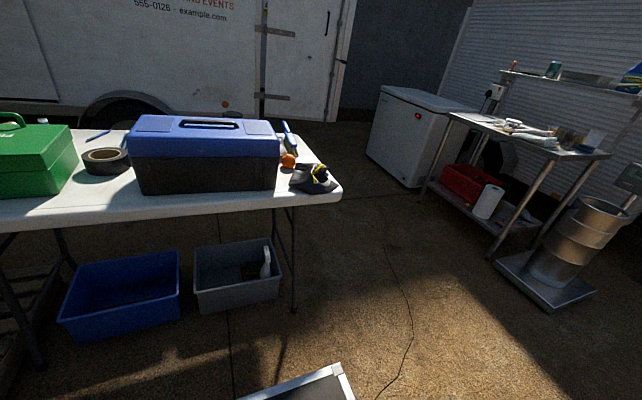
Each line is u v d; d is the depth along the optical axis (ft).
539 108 7.644
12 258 4.409
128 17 5.946
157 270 4.382
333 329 4.194
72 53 5.925
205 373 3.413
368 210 7.372
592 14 6.466
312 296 4.666
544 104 7.524
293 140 3.741
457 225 7.408
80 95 6.366
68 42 5.809
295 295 4.208
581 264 5.041
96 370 3.264
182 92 7.112
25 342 3.243
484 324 4.712
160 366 3.403
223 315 4.116
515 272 5.653
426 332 4.401
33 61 5.704
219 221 6.012
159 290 4.302
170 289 4.348
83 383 3.135
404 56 14.533
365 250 5.921
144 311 3.590
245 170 2.635
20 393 2.973
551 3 7.195
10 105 6.001
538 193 10.312
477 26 9.150
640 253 7.614
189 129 2.456
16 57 5.580
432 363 3.972
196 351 3.619
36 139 2.249
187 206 2.458
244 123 2.821
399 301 4.860
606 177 6.463
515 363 4.172
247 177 2.689
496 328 4.678
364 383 3.596
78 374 3.202
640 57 5.814
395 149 9.066
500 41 8.492
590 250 4.862
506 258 6.025
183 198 2.511
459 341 4.351
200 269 4.687
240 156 2.531
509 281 5.769
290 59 7.552
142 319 3.654
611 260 7.078
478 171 7.665
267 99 8.005
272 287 4.307
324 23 7.254
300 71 7.782
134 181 2.629
